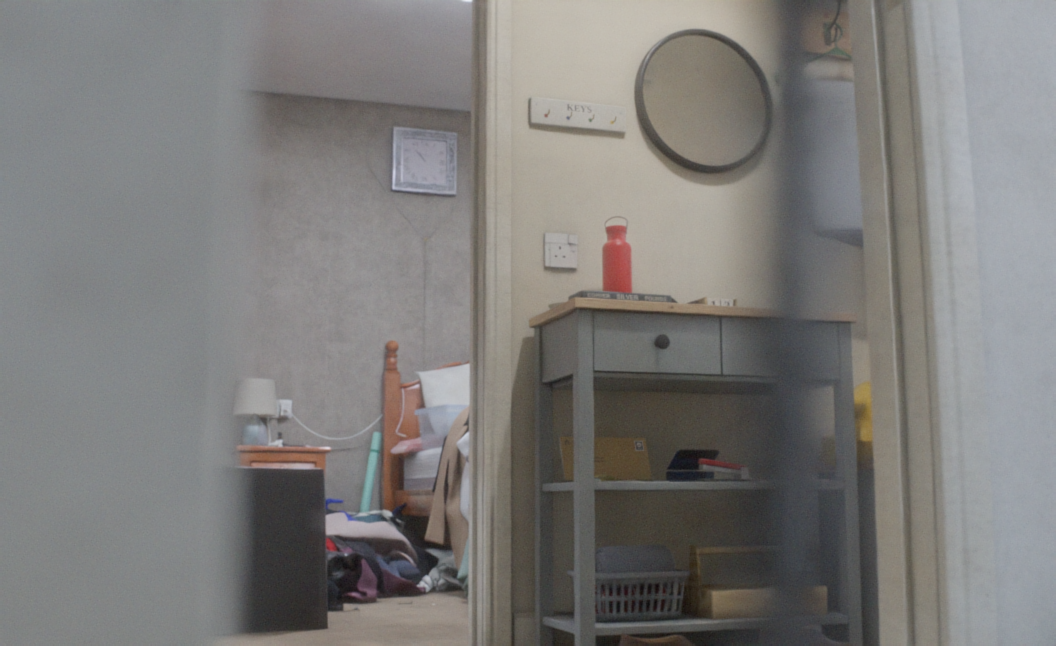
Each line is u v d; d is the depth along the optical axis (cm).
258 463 512.3
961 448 124.8
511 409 279.4
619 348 254.8
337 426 563.5
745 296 8.3
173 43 15.1
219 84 15.2
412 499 520.3
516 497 276.4
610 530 282.3
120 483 14.1
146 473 14.2
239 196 15.2
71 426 14.0
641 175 299.5
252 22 492.3
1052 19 141.0
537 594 269.7
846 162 304.5
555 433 281.8
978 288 128.5
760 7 8.4
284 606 314.9
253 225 565.9
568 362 259.4
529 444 279.4
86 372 14.1
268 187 571.0
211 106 15.2
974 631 121.7
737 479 263.8
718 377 261.7
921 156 130.0
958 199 129.6
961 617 121.6
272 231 568.3
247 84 566.9
